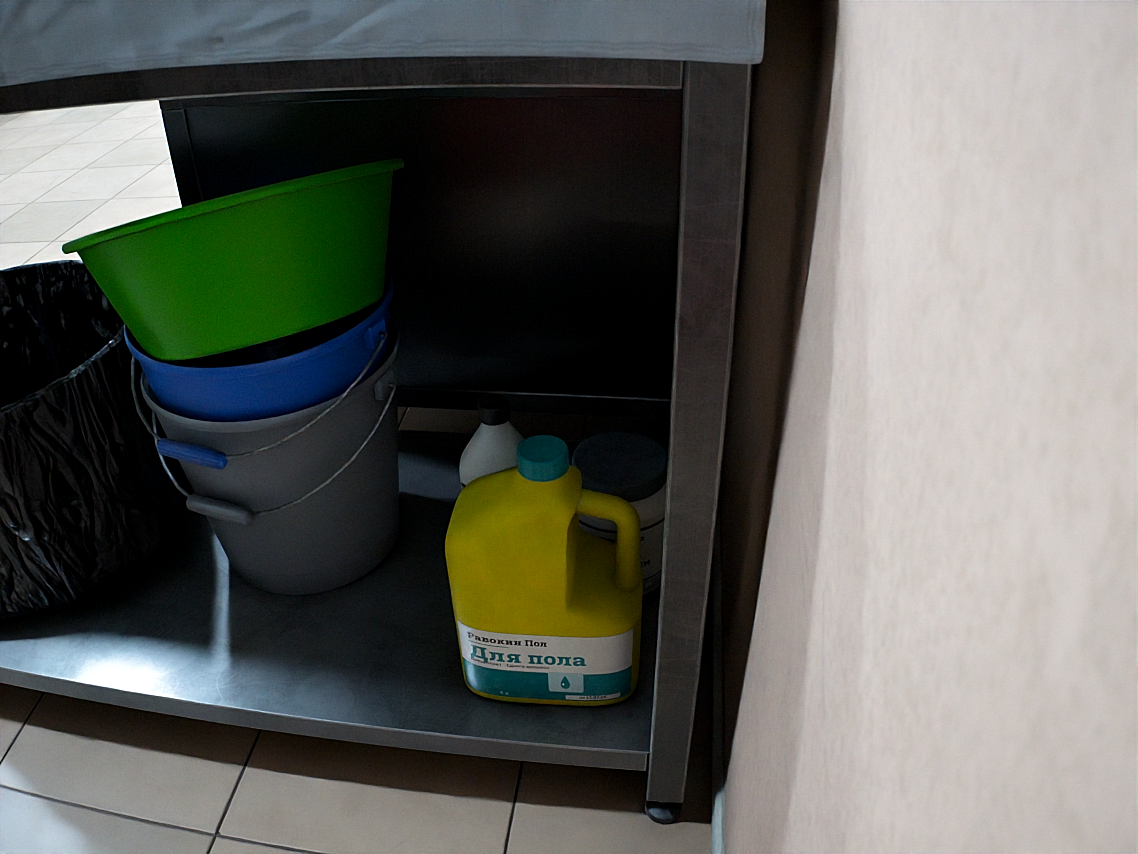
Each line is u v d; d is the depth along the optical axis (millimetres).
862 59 387
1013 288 204
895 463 314
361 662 982
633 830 948
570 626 853
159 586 1080
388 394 973
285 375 868
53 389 910
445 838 943
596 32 467
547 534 812
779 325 693
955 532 241
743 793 730
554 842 938
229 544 1034
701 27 458
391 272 1237
